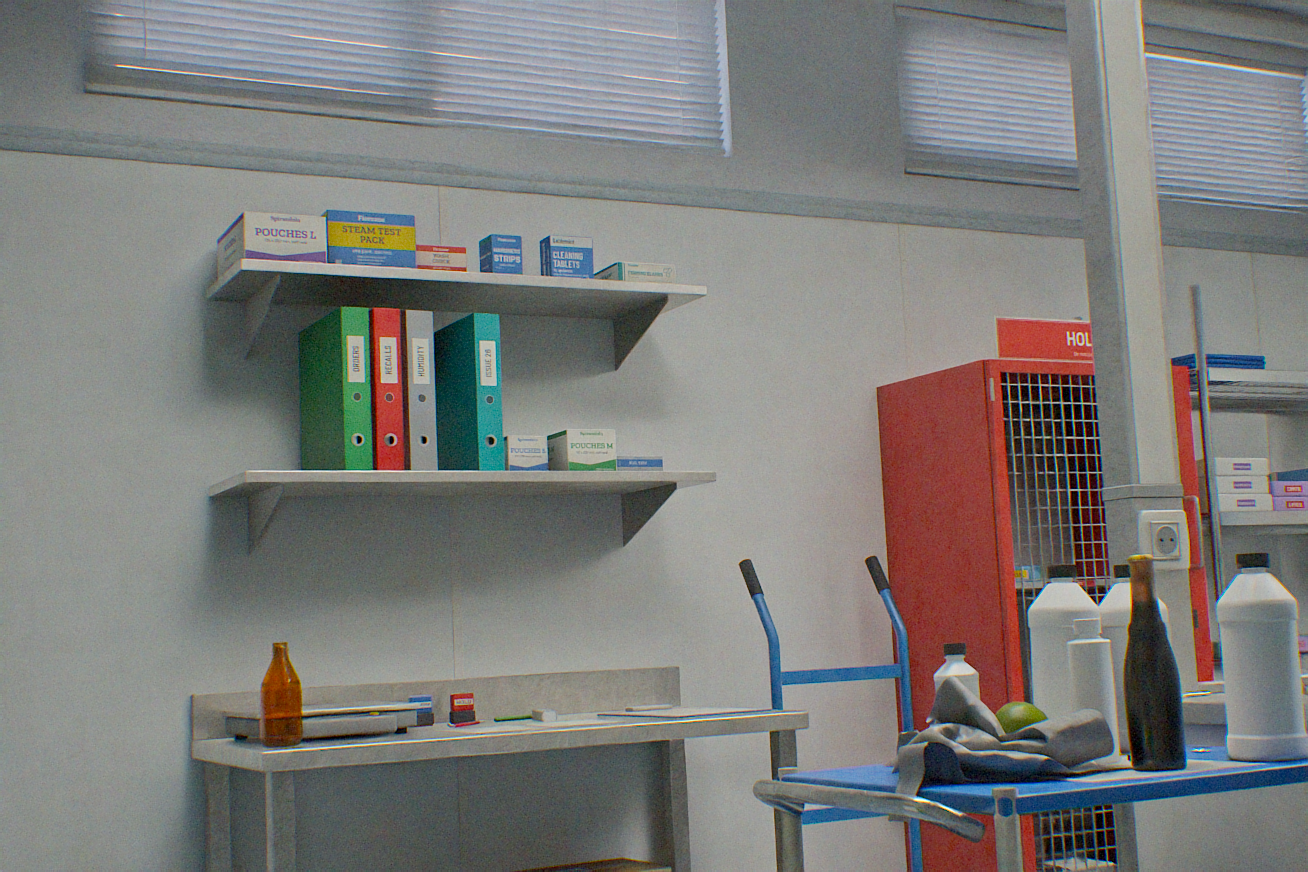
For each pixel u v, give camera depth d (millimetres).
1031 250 4478
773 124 4154
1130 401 2408
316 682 3464
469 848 3564
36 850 3182
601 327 3867
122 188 3413
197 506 3400
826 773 2037
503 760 3626
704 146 4144
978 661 3819
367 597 3536
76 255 3355
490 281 3424
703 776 3839
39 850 3185
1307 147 5065
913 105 4387
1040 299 4471
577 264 3655
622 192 3928
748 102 4129
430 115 3771
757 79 4149
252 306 3426
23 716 3202
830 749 4001
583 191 3882
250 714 3105
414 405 3322
